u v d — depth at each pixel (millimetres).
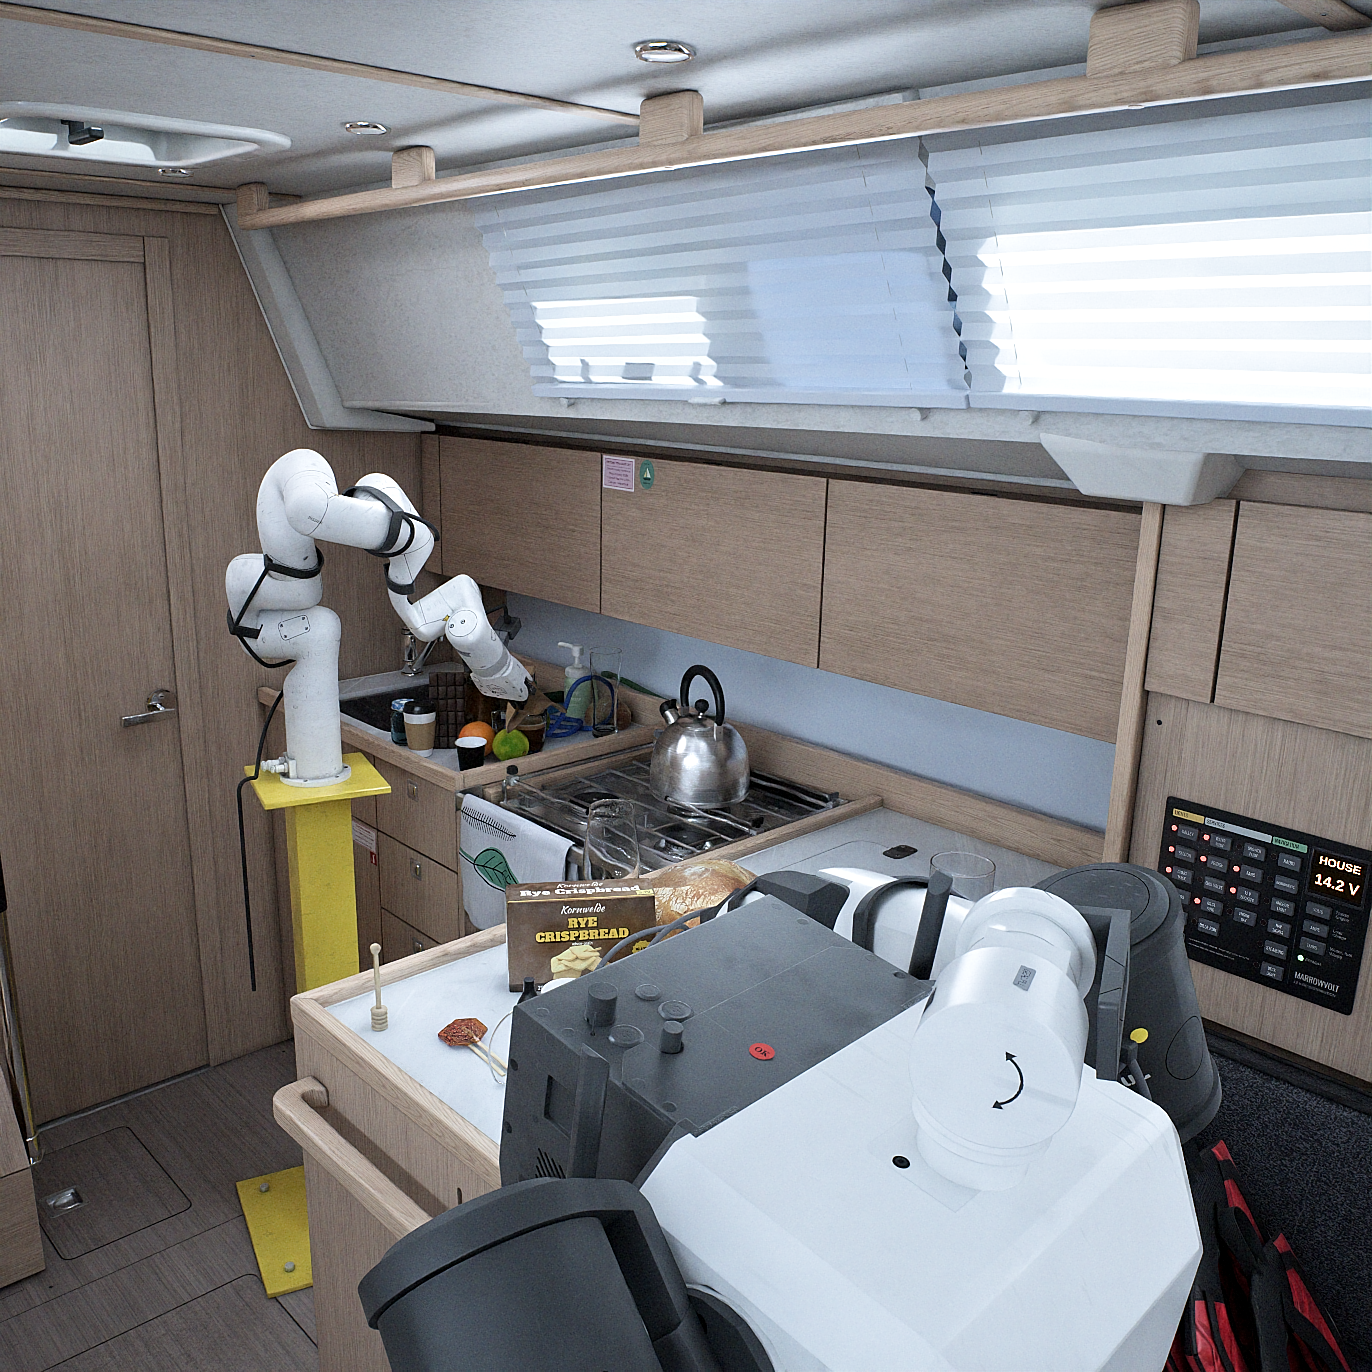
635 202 1747
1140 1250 553
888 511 2072
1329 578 1374
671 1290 489
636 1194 515
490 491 2882
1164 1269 558
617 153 1486
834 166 1468
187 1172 2617
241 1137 2741
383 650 3110
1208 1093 730
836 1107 581
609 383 2034
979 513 1946
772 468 2334
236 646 2840
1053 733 2114
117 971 2796
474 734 2459
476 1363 418
